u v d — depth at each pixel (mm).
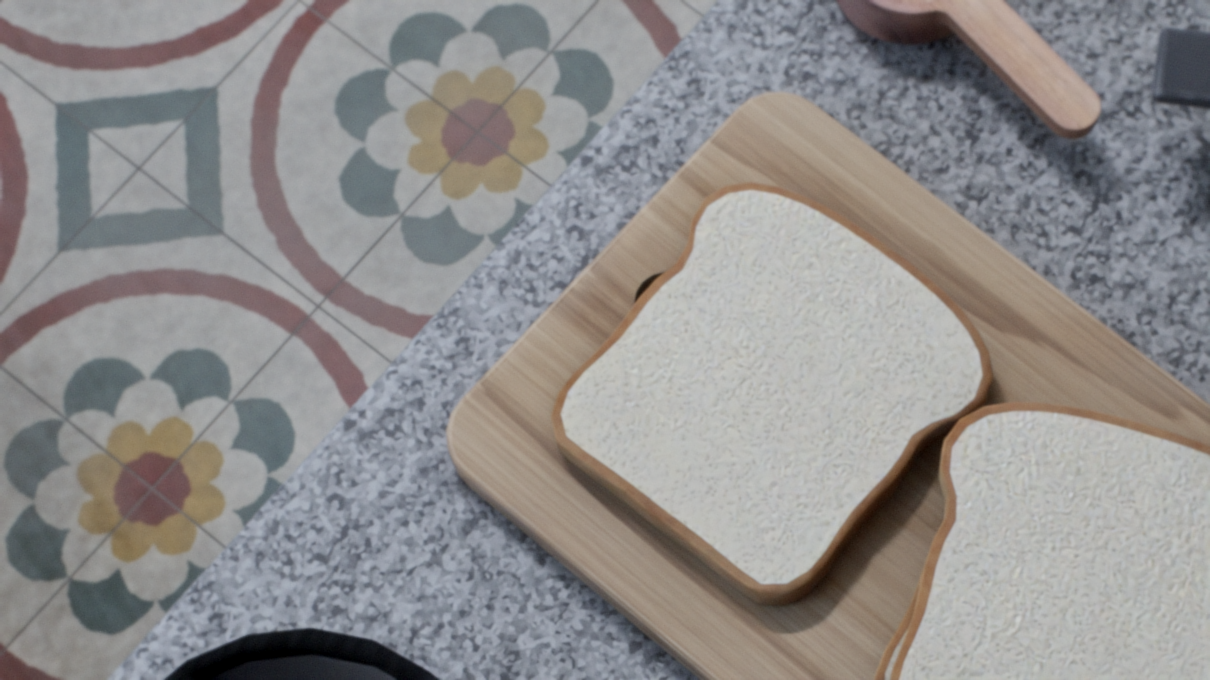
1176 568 591
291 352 1628
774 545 608
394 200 1658
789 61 680
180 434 1613
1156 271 659
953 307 626
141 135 1677
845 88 677
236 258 1648
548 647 632
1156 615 588
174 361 1628
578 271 663
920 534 622
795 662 613
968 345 623
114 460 1608
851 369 622
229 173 1667
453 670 631
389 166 1666
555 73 1683
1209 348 652
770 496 612
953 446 601
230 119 1679
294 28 1698
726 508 612
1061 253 661
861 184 651
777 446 616
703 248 632
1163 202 664
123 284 1645
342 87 1684
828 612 617
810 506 611
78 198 1664
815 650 614
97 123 1680
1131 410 630
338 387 1620
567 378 637
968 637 587
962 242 645
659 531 624
